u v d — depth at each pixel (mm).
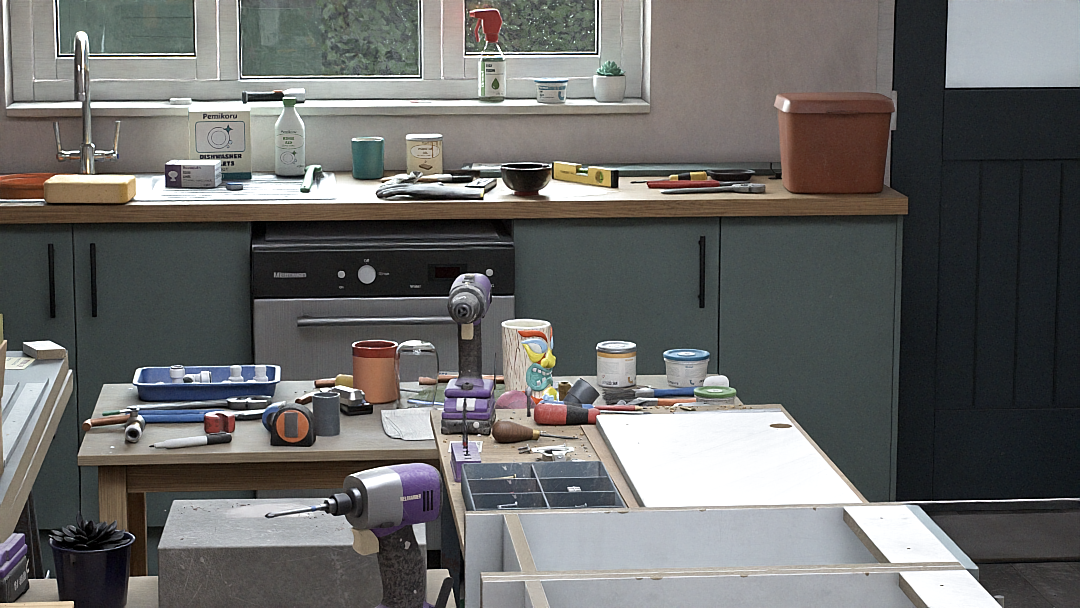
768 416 3983
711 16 6427
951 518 6574
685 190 5971
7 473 3710
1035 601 5879
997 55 6547
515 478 3505
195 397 4565
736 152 6491
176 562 2850
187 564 2851
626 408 4118
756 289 5960
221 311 5850
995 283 6648
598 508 3220
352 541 2870
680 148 6476
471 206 5824
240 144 6206
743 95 6468
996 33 6537
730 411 4072
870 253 5971
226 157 6208
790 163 5969
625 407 4118
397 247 5758
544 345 4427
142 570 4712
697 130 6472
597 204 5850
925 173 6569
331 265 5735
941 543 3073
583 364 5951
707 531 3222
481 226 6023
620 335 5948
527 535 3200
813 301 5978
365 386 4541
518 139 6433
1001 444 6710
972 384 6688
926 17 6502
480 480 3500
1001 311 6662
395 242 5807
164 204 5759
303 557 2858
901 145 6551
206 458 4174
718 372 5988
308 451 4189
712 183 6066
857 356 6010
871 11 6464
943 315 6649
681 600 2918
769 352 5988
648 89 6468
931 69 6526
